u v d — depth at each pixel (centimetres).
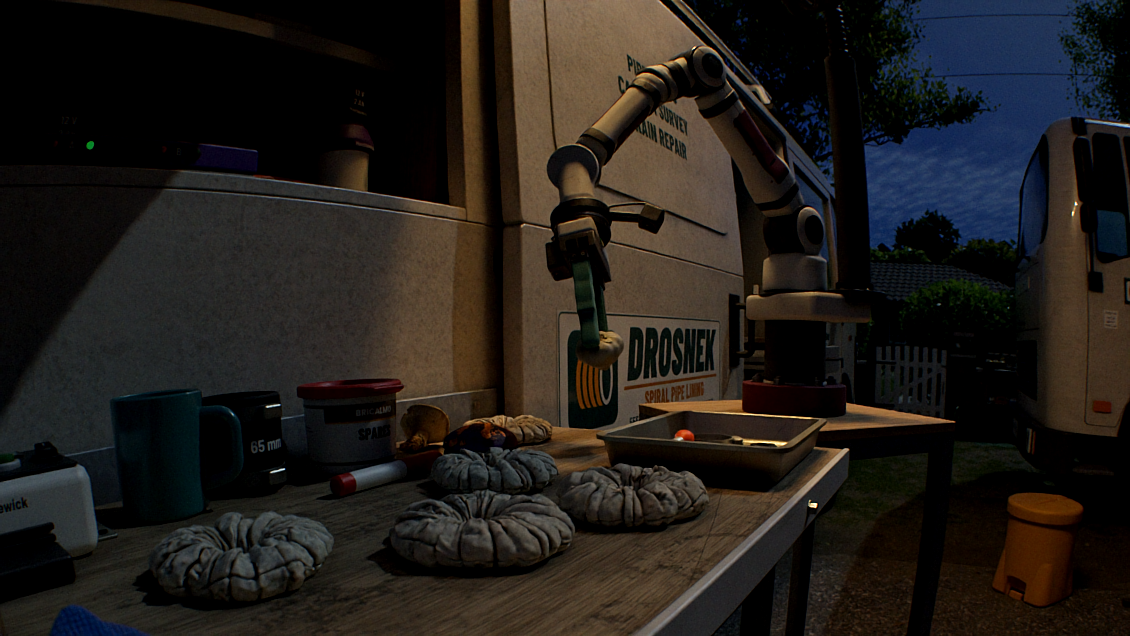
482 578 34.8
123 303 48.5
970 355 707.1
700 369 154.6
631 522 43.3
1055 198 283.7
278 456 54.4
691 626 32.0
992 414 706.0
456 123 88.0
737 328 175.5
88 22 50.7
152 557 30.9
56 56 55.3
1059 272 288.4
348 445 60.3
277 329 64.9
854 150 87.0
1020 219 442.7
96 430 47.4
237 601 29.6
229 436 47.0
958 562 276.8
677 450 58.0
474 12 87.5
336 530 43.0
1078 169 249.4
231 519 35.6
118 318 48.3
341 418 59.6
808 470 61.7
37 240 39.4
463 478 51.6
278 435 54.4
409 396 83.4
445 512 40.2
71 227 42.2
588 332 65.9
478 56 89.3
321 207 67.6
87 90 63.7
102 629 16.0
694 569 36.0
